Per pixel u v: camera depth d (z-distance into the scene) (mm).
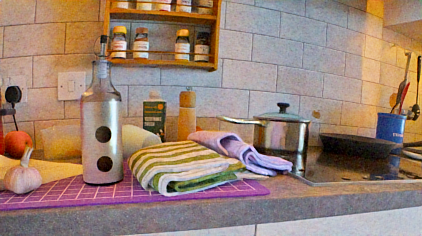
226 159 469
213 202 385
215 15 804
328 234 525
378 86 1157
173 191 394
